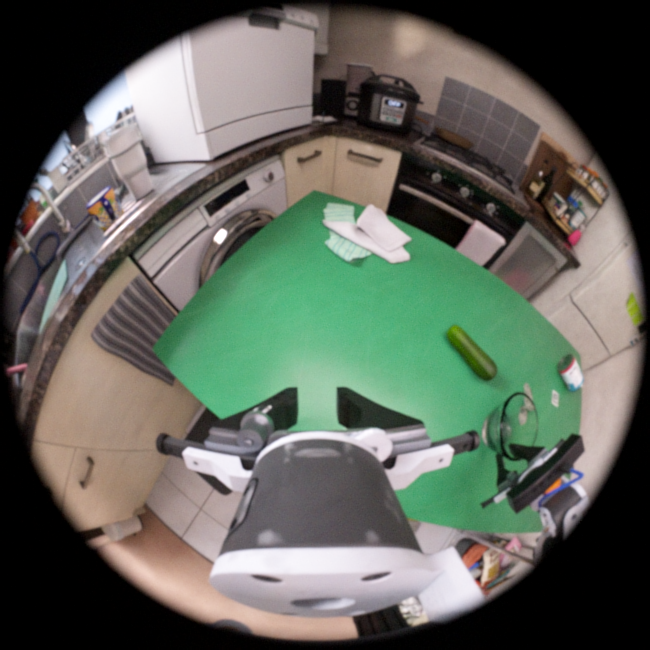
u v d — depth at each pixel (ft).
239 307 1.401
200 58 0.462
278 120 1.688
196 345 1.258
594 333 1.354
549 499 0.276
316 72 2.308
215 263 1.847
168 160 1.578
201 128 1.095
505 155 2.075
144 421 1.801
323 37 1.162
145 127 1.129
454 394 1.179
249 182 1.841
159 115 0.966
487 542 1.244
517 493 0.369
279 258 1.616
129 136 0.680
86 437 0.928
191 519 2.144
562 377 1.167
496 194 1.748
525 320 1.489
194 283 1.896
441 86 1.661
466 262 1.752
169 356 1.207
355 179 2.862
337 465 0.171
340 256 1.616
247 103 1.212
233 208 1.830
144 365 1.463
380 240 1.713
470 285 1.614
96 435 1.065
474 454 0.982
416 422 0.332
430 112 2.293
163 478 2.439
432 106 2.154
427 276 1.613
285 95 1.443
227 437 0.296
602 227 0.781
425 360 1.283
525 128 1.311
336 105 2.346
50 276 0.907
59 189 0.678
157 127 1.124
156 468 2.341
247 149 1.556
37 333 0.826
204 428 2.999
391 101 1.752
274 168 2.011
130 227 0.991
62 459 0.555
